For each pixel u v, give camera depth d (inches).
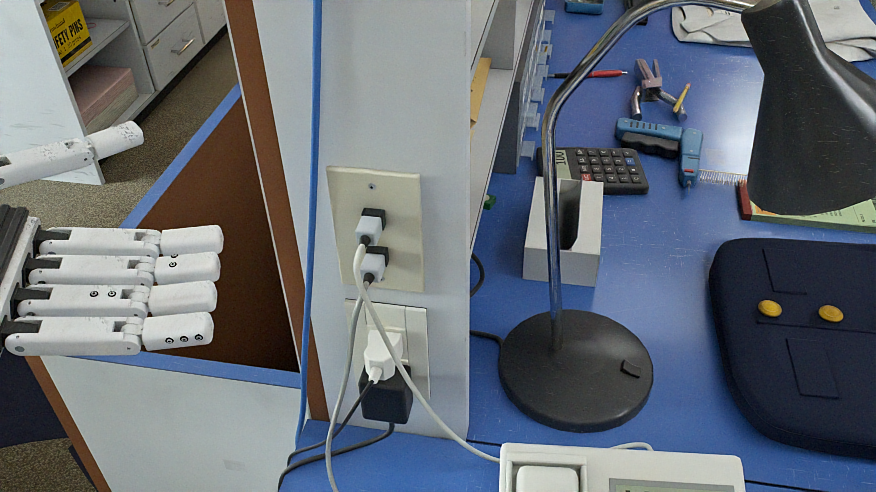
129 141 17.49
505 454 24.05
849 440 27.21
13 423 72.14
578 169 41.63
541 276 35.62
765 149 21.77
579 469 23.68
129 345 13.41
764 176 22.03
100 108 104.02
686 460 23.65
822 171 20.54
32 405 73.74
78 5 97.08
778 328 30.86
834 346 30.04
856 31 52.41
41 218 97.32
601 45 22.33
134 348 13.48
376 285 24.39
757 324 31.11
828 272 33.35
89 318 13.51
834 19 54.87
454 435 26.23
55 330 13.21
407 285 24.12
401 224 22.56
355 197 22.24
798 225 38.52
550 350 31.02
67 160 16.66
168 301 13.99
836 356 29.64
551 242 27.46
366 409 26.63
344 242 23.46
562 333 30.42
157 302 13.98
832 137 20.28
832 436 27.32
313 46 19.22
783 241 35.10
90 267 14.38
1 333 13.04
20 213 14.46
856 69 20.71
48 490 66.79
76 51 97.63
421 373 26.80
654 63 50.61
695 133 43.63
